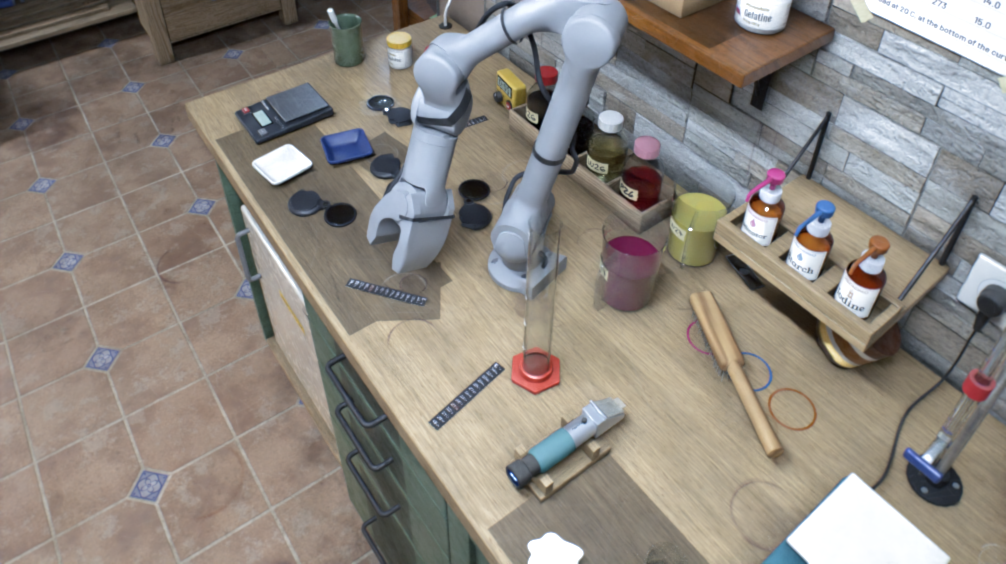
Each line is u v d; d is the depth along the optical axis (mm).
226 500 1772
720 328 1049
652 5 1046
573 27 886
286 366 1937
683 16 1018
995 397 798
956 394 1010
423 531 1151
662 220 1289
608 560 839
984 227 928
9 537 1682
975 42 854
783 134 1150
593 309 1134
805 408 996
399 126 1489
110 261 2386
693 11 1027
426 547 1176
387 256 1217
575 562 828
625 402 1006
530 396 1013
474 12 1773
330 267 1196
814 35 986
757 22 974
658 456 942
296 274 1190
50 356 2089
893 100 977
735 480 916
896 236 1025
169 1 3208
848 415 987
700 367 1051
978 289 947
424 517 1109
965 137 913
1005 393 978
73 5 3423
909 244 1012
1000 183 892
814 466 929
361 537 1710
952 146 929
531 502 894
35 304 2237
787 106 1126
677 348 1077
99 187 2670
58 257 2395
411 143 1075
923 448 947
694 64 1254
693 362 1057
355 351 1068
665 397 1012
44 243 2443
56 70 3286
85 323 2186
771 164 1192
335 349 1199
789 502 892
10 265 2361
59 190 2653
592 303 1143
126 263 2381
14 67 3304
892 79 965
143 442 1887
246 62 3349
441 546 1087
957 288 985
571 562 827
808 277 946
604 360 1060
